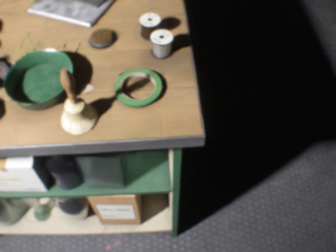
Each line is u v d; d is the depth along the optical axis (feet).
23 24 3.268
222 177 5.658
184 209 5.395
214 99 6.440
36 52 2.868
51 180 3.917
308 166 5.720
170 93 2.785
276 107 6.341
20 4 3.446
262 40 7.228
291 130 6.087
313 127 6.113
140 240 5.150
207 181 5.627
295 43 7.200
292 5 7.883
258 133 6.065
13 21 3.303
